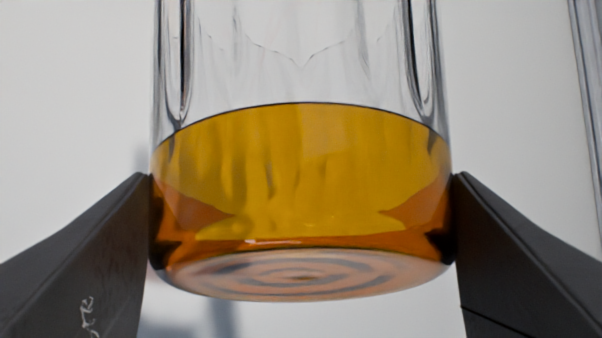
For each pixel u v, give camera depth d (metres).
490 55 0.542
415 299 0.491
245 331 0.454
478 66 0.537
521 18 0.557
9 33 0.442
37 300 0.067
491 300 0.090
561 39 0.564
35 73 0.443
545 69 0.555
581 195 0.545
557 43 0.563
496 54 0.544
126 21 0.465
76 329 0.078
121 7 0.466
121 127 0.453
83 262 0.080
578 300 0.066
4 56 0.439
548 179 0.538
